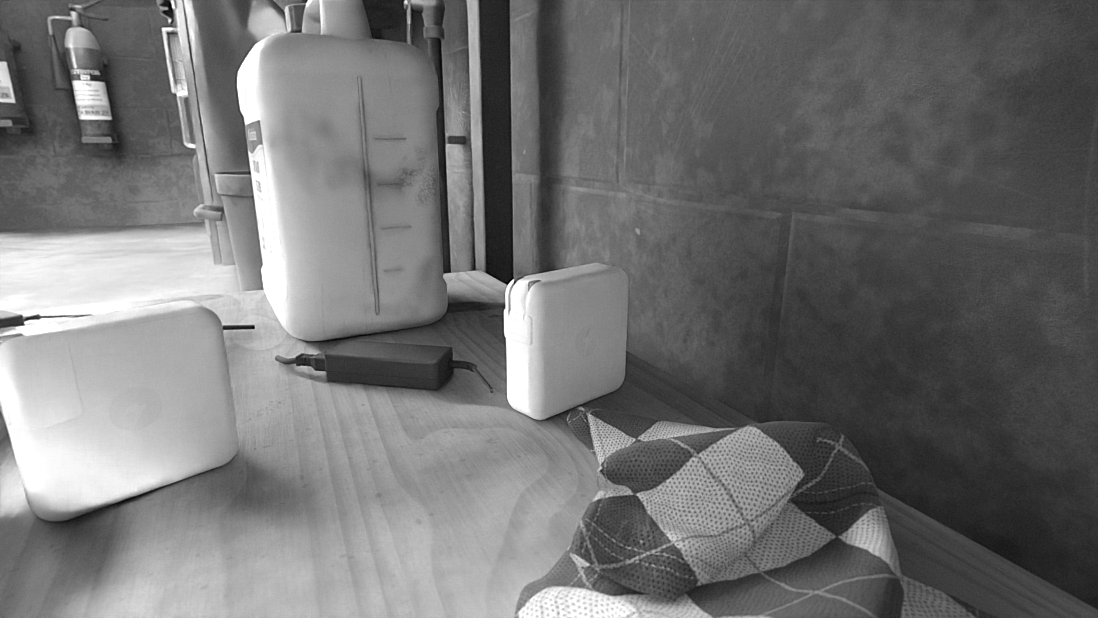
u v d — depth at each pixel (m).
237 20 1.331
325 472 0.282
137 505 0.257
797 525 0.228
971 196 0.294
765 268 0.422
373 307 0.473
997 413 0.295
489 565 0.220
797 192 0.389
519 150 0.792
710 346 0.485
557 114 0.682
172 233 2.403
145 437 0.257
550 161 0.712
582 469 0.285
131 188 2.620
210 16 1.308
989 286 0.292
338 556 0.225
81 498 0.244
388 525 0.243
